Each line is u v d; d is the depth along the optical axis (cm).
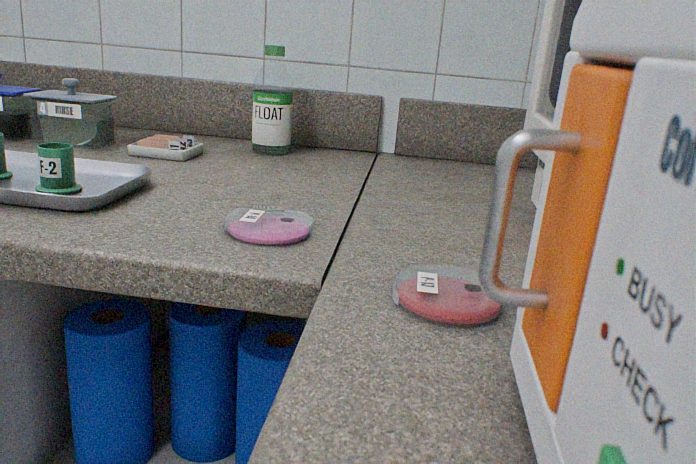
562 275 27.0
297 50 103.3
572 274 25.5
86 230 56.7
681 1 18.2
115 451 81.2
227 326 81.0
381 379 36.1
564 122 29.9
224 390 84.0
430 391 35.3
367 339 40.7
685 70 17.3
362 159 99.1
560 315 26.6
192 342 80.4
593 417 21.5
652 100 19.4
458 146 103.2
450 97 102.4
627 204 20.6
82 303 89.1
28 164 76.2
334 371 36.6
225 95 105.5
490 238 28.6
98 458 81.0
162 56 106.7
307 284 50.1
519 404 34.8
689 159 16.2
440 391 35.4
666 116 18.2
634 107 21.0
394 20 99.8
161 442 90.2
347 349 39.2
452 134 102.7
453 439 31.2
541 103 68.1
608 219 22.3
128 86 107.3
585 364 23.1
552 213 30.2
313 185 79.9
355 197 75.8
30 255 52.7
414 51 100.9
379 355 38.8
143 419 83.0
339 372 36.5
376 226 65.0
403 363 38.1
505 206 28.0
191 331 79.9
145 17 104.9
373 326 42.6
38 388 80.3
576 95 28.2
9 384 74.1
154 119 108.6
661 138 18.4
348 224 66.2
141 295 52.5
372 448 30.1
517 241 63.9
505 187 27.7
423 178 89.2
